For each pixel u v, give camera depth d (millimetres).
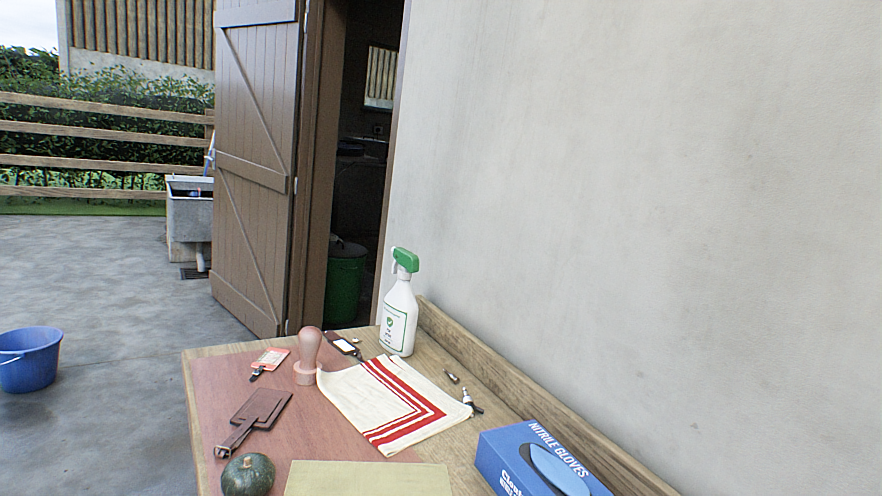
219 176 3037
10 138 4706
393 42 5661
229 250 3067
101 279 3395
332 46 2353
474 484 746
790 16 575
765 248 600
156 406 2136
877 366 511
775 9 588
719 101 645
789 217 577
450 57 1210
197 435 769
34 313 2800
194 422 798
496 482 731
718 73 646
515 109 999
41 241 3979
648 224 738
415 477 740
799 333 570
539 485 674
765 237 600
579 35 850
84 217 4812
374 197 5439
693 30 675
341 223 5312
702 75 664
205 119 5005
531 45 956
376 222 5544
